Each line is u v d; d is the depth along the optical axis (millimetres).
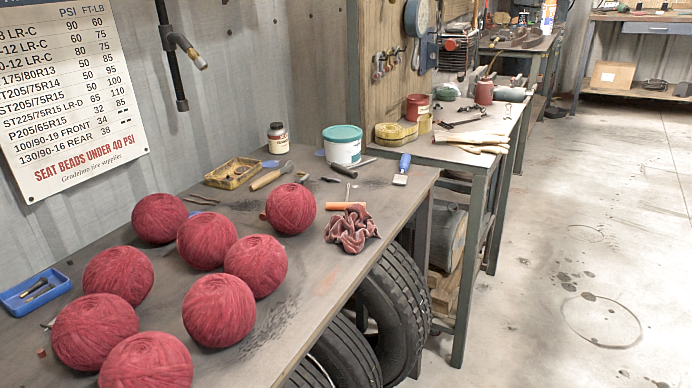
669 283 2049
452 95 1806
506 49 2765
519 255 2279
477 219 1339
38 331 741
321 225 1005
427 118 1537
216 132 1331
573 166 3192
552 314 1901
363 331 1835
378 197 1112
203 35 1208
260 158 1361
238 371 653
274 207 926
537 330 1824
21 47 802
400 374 1360
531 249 2321
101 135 973
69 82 889
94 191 1020
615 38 4221
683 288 2016
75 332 614
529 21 3731
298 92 1624
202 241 819
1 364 681
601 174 3063
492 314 1914
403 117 1658
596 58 4392
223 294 657
